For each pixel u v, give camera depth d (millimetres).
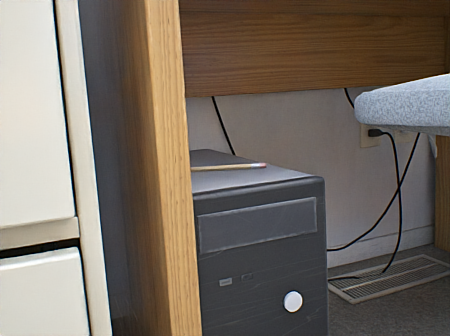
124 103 427
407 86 416
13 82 257
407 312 866
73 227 298
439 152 1158
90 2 601
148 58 308
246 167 565
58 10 280
